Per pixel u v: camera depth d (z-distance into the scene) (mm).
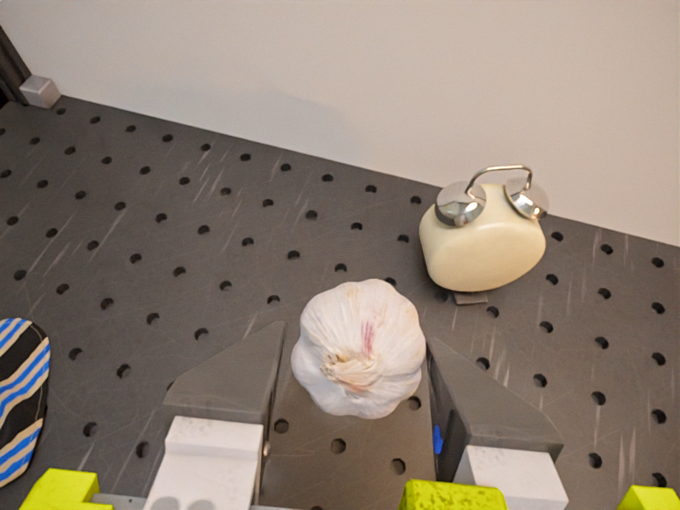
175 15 453
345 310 167
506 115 429
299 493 378
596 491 377
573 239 499
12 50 562
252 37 446
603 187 462
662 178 431
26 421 395
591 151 432
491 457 125
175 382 131
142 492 378
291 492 378
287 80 477
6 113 598
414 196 529
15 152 564
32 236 503
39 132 580
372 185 538
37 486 119
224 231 505
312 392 175
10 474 372
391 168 535
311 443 397
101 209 520
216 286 472
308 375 171
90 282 474
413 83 433
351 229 517
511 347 439
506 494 116
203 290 470
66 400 415
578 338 443
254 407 125
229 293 468
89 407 412
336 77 454
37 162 555
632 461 389
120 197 529
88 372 428
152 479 383
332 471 386
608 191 464
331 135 521
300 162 554
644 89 369
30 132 580
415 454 392
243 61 474
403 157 515
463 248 381
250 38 448
